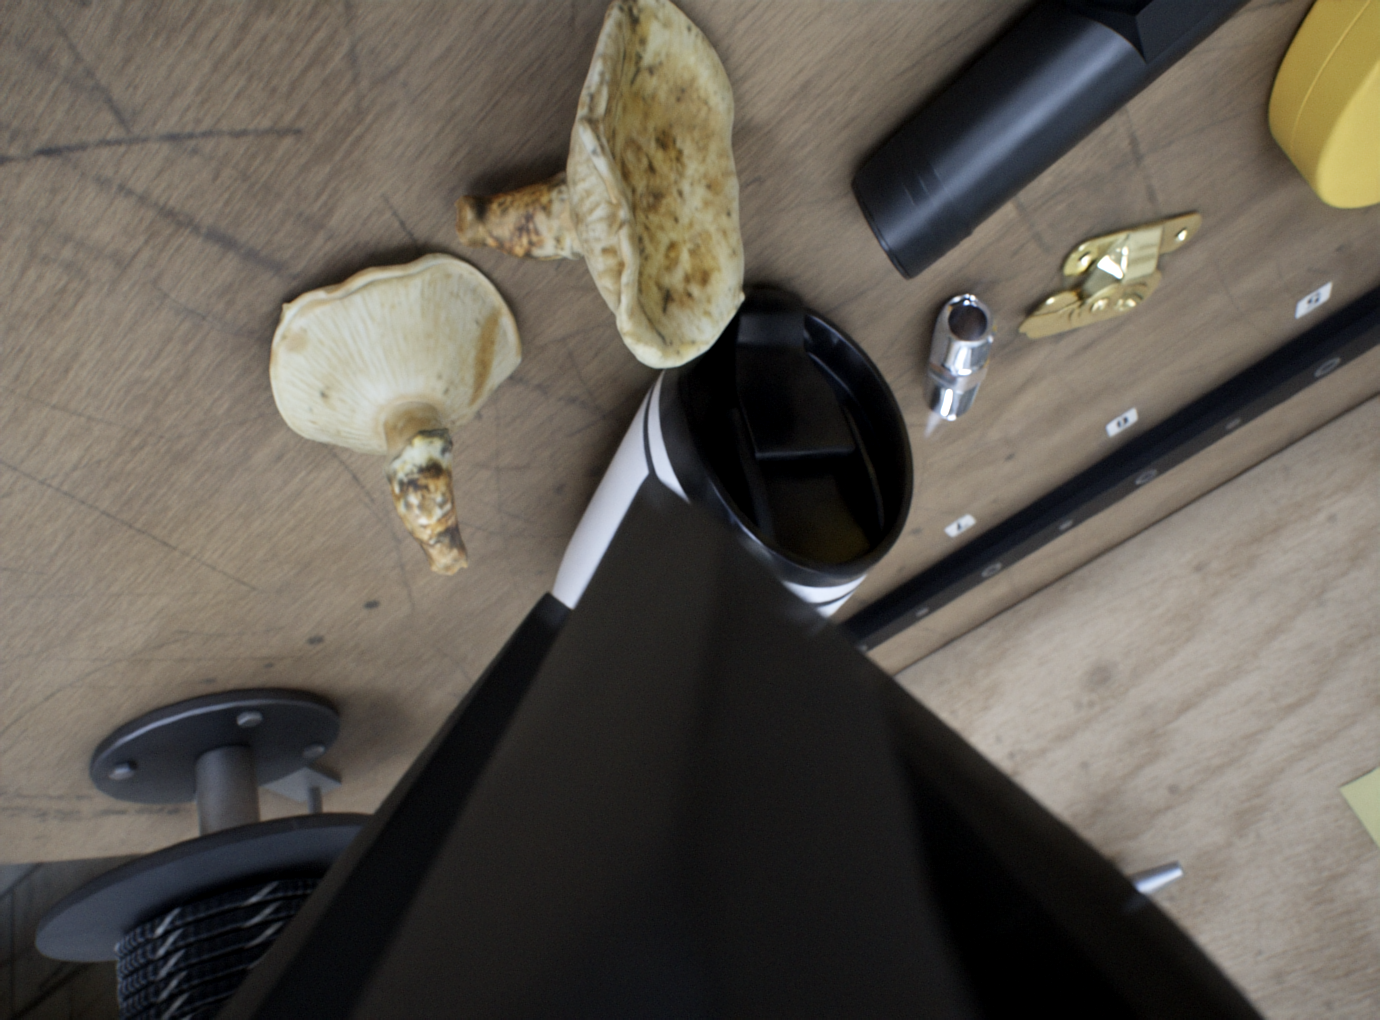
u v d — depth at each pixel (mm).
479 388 226
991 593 656
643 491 77
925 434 391
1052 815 54
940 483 444
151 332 199
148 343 201
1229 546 633
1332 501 604
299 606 316
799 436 245
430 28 167
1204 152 294
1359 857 562
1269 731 600
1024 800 54
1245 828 598
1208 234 339
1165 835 623
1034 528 511
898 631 573
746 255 252
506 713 81
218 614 301
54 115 155
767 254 255
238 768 371
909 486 256
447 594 349
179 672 323
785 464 249
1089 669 669
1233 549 631
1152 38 195
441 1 164
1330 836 572
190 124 165
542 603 94
